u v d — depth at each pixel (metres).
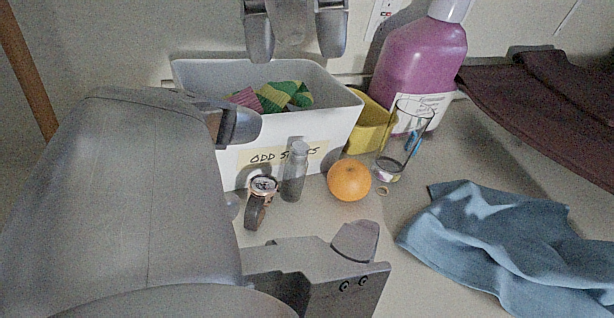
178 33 0.497
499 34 0.868
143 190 0.057
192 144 0.074
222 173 0.431
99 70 0.482
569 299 0.394
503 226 0.510
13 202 0.554
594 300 0.388
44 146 0.517
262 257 0.082
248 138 0.178
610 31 1.136
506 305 0.392
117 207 0.052
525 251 0.452
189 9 0.483
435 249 0.440
